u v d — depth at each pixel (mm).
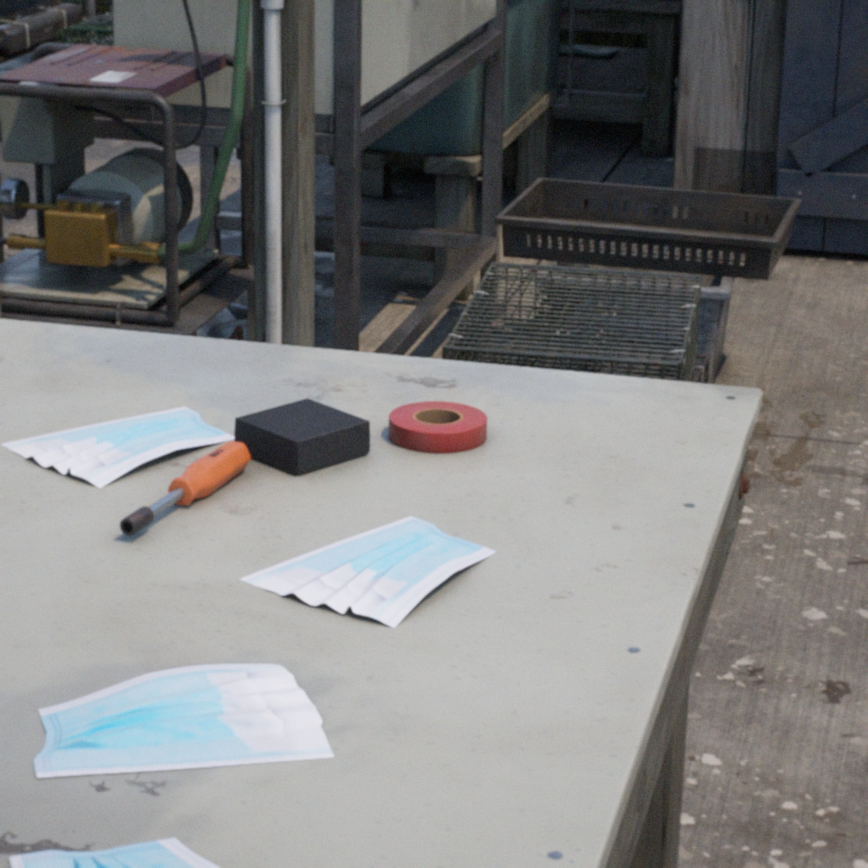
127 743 1369
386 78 4212
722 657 3540
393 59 4250
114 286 3792
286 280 3790
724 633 3628
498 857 1253
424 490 1803
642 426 1965
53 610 1563
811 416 4686
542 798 1319
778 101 5877
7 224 6121
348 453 1861
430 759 1363
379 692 1449
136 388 2039
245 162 3972
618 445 1916
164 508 1721
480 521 1741
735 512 1991
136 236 3813
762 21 5821
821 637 3620
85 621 1547
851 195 5836
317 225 5390
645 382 2085
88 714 1401
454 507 1768
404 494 1794
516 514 1756
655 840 2104
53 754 1357
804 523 4100
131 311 3695
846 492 4259
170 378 2069
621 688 1462
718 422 1979
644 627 1555
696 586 1636
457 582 1625
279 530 1715
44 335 2191
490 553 1678
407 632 1540
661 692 1474
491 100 5186
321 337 5162
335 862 1244
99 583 1610
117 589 1601
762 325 5325
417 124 5367
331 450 1846
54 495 1776
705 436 1942
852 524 4100
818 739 3276
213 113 4030
